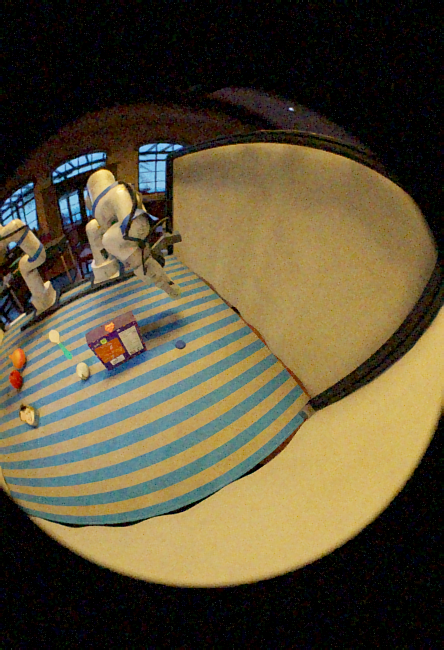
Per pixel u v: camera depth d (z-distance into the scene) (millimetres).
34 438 209
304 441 248
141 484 229
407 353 93
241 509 126
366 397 159
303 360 381
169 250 812
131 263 332
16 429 190
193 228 568
